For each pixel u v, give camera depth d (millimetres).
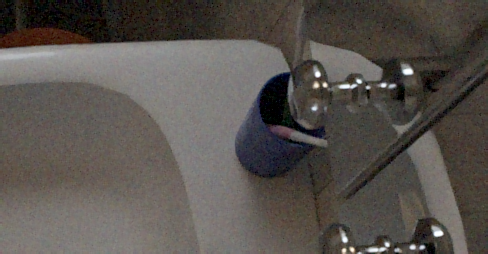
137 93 1008
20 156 1106
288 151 909
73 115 1065
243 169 993
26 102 1037
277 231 979
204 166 991
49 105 1046
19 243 1101
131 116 1031
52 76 1007
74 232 1108
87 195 1115
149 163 1057
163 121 1002
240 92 1015
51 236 1105
